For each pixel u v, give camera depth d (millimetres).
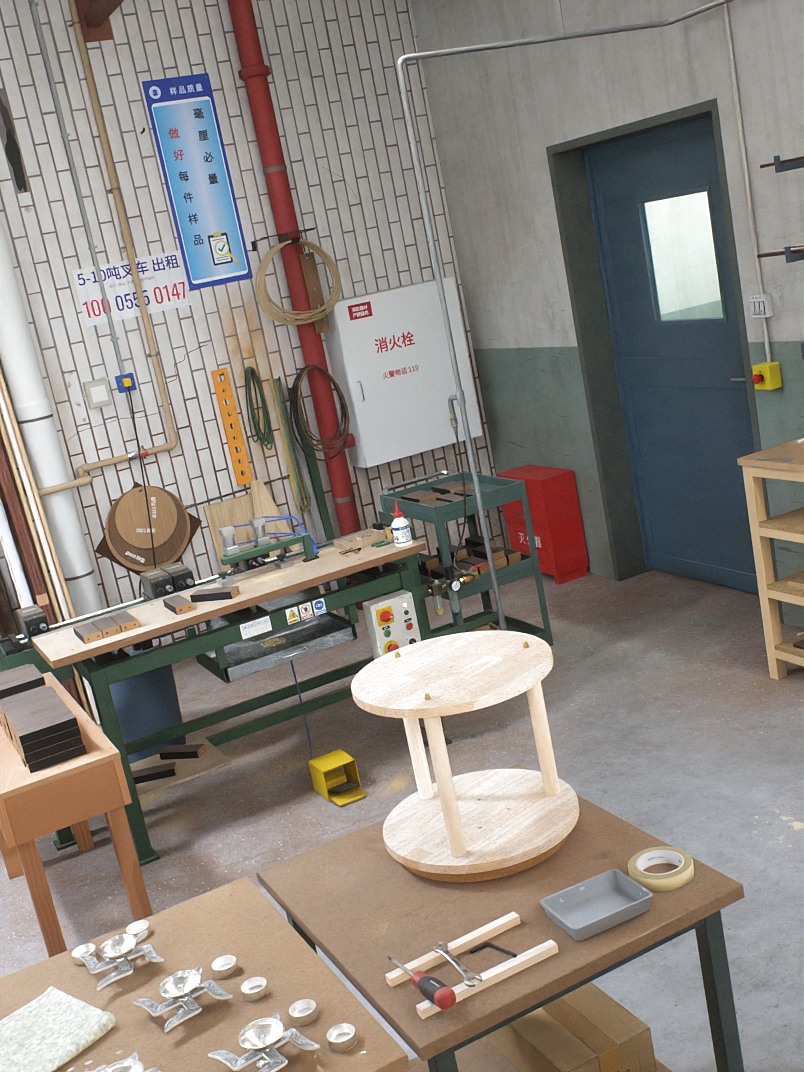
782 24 4289
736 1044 2114
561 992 1933
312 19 6183
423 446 6537
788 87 4343
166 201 5972
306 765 4695
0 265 5462
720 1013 2088
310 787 4492
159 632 3999
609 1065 2294
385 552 4369
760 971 2953
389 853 2374
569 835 2304
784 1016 2780
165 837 4318
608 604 5853
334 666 5760
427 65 6435
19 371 5558
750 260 4743
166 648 4105
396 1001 1907
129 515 6034
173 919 2290
